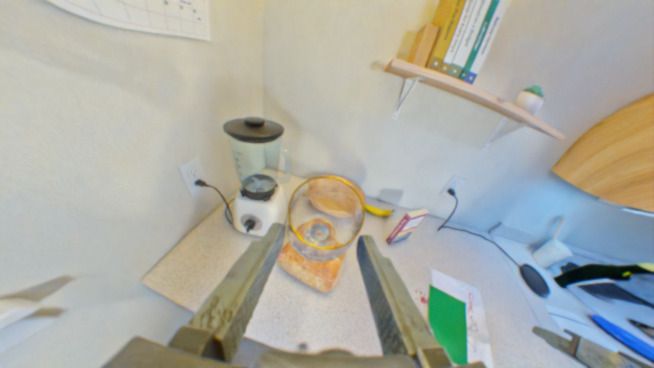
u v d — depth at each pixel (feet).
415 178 2.425
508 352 1.108
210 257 1.453
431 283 1.682
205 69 1.244
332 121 2.211
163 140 1.110
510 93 1.484
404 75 1.554
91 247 0.762
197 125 1.369
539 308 1.502
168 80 0.993
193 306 1.109
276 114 2.324
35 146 0.505
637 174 1.078
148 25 0.719
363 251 0.401
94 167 0.718
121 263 0.970
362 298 1.444
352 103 2.016
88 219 0.731
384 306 0.248
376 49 1.620
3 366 0.602
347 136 2.290
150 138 1.011
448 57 1.120
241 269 0.254
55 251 0.610
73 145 0.602
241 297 0.208
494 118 1.689
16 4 0.441
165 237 1.339
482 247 2.312
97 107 0.655
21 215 0.517
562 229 2.205
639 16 0.980
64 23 0.493
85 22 0.526
